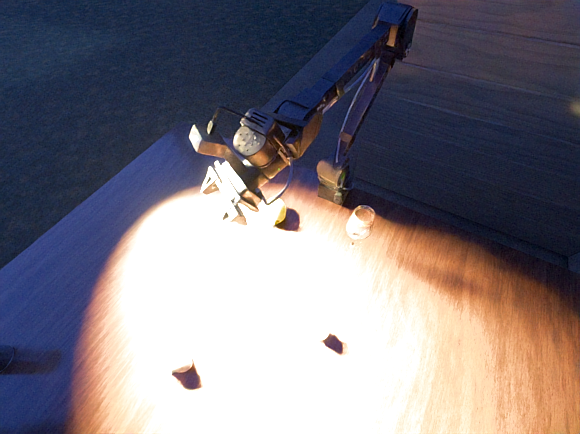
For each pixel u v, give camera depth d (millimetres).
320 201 902
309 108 435
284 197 918
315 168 2000
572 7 812
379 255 779
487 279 724
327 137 2194
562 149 1116
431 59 1111
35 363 656
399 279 735
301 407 582
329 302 708
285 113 444
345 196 877
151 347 665
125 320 705
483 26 949
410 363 620
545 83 981
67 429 578
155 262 798
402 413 568
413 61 1152
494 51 986
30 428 582
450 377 601
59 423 585
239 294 731
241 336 670
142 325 696
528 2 850
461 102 1178
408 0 1001
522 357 617
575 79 931
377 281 735
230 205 423
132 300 735
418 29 1055
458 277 731
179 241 837
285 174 980
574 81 936
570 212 1306
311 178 963
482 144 1273
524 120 1107
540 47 915
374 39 537
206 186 491
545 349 624
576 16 821
